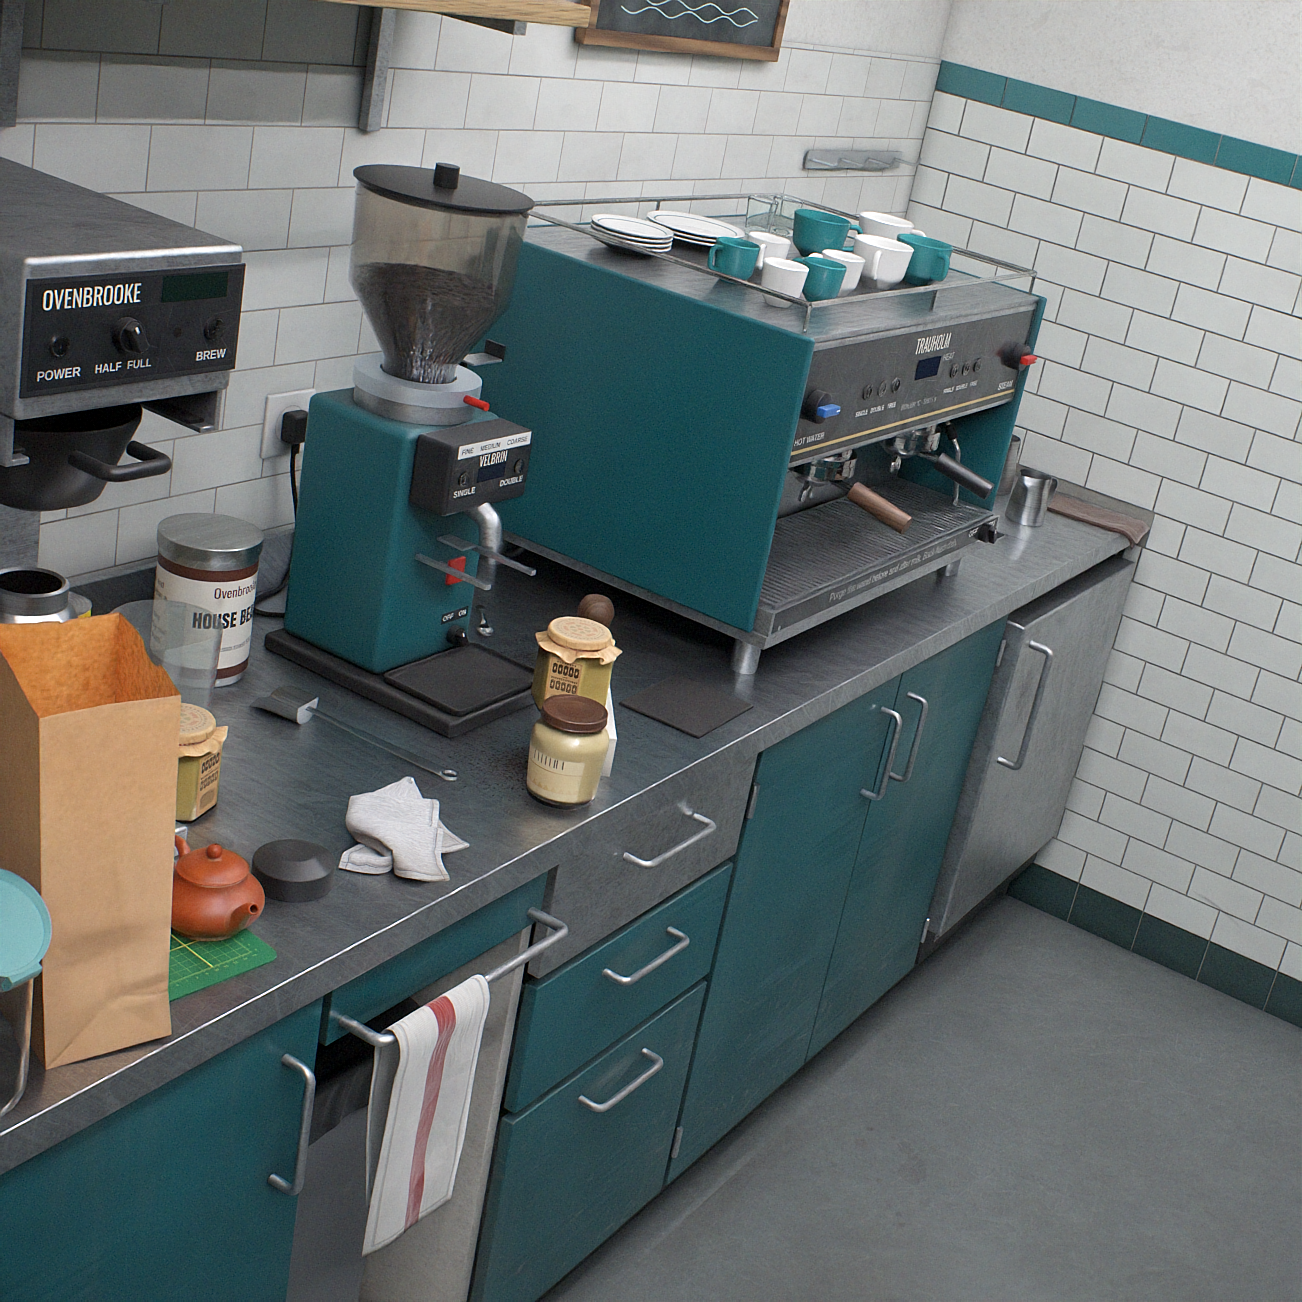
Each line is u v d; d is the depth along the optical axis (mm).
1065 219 3500
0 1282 1384
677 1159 2589
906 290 2447
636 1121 2405
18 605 1537
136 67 1879
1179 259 3413
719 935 2440
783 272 2322
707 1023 2505
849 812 2708
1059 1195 2962
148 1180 1508
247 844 1751
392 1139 1716
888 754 2681
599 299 2337
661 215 2652
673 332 2295
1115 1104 3244
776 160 3126
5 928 1272
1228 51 3289
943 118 3572
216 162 2023
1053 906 3844
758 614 2348
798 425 2275
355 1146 1991
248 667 2105
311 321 2252
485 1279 2164
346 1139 1967
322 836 1796
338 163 2194
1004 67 3494
